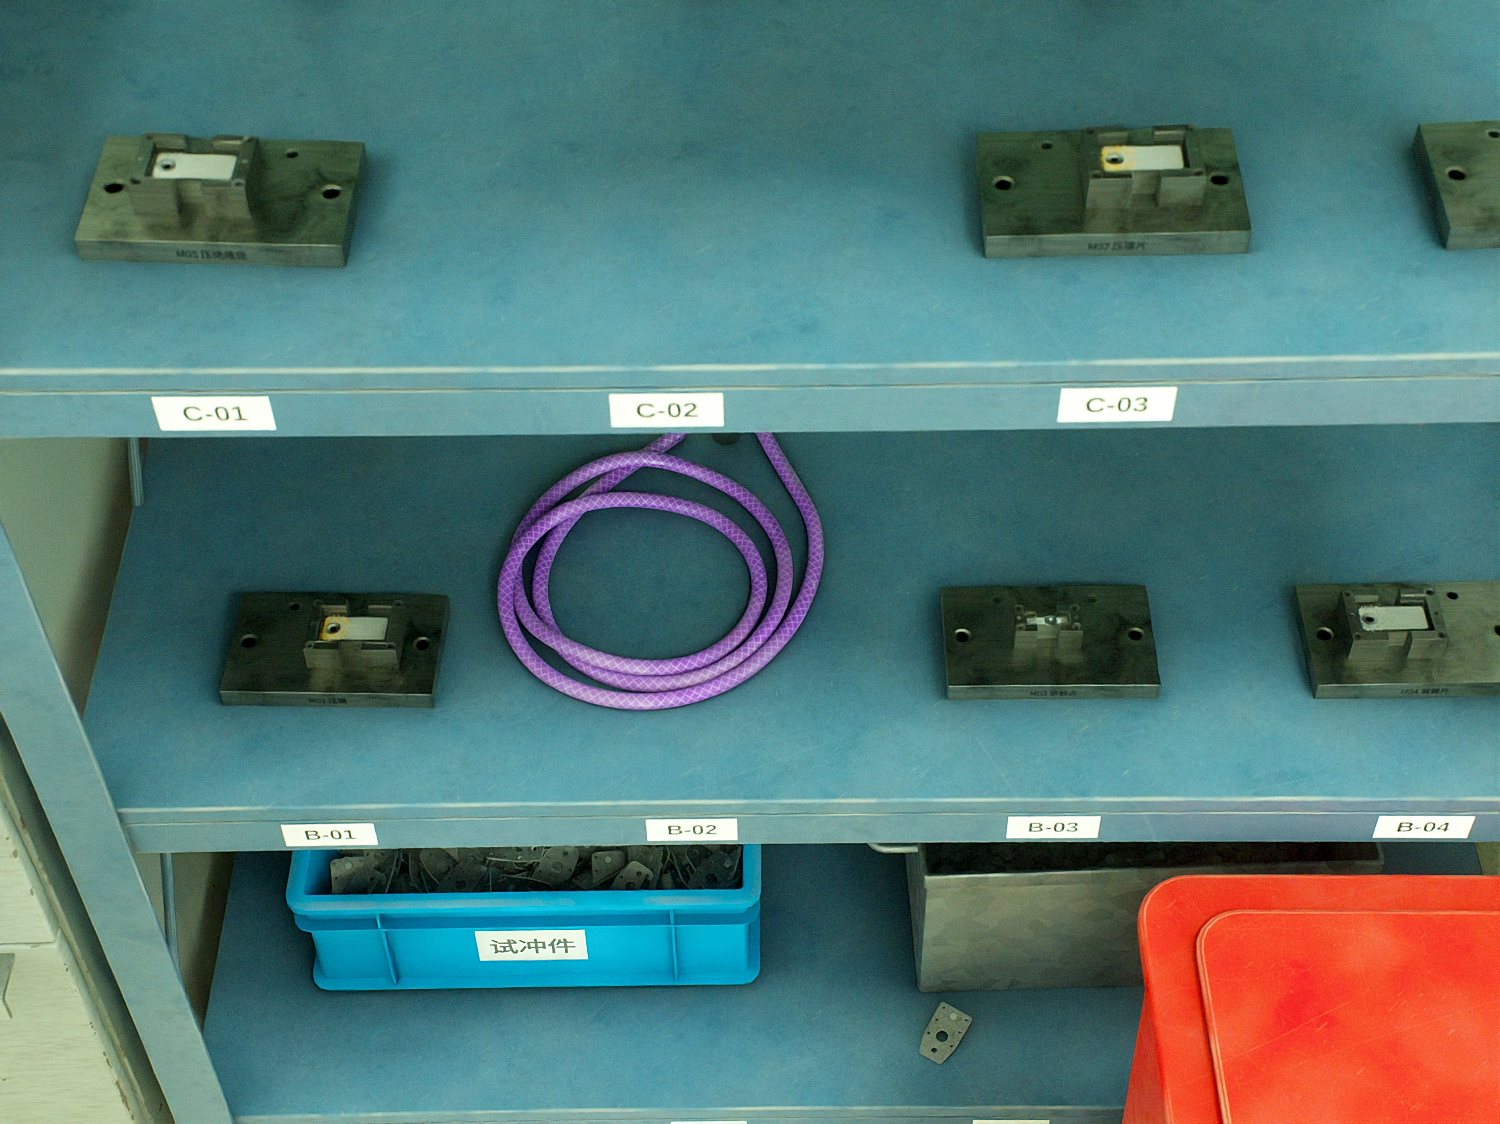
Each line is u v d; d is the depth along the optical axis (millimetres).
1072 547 1496
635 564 1492
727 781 1379
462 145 1204
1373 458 1544
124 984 1512
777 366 1095
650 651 1445
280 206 1152
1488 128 1176
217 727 1411
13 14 1276
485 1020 1708
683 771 1384
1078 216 1140
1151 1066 1417
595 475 1528
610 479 1529
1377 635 1405
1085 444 1556
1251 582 1475
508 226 1162
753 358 1098
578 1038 1697
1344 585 1454
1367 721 1403
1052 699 1416
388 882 1715
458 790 1378
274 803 1374
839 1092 1666
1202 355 1095
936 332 1108
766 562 1492
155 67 1247
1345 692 1409
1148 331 1106
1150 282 1128
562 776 1383
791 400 1112
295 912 1637
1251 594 1469
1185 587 1473
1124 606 1445
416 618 1447
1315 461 1543
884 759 1388
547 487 1537
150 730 1411
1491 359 1093
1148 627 1434
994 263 1139
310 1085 1677
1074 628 1413
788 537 1505
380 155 1199
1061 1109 1658
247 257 1141
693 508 1510
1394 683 1403
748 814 1380
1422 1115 1288
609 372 1097
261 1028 1708
